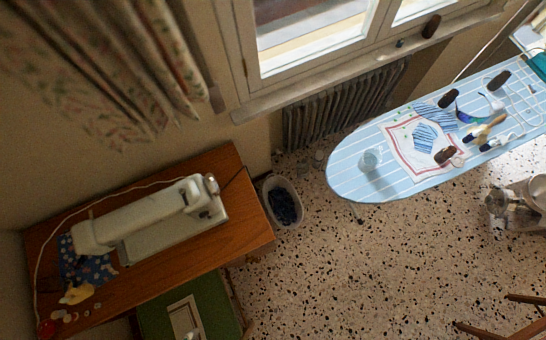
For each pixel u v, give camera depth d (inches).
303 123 60.37
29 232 45.27
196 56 29.97
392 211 74.93
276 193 74.98
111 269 42.58
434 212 74.61
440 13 45.01
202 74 32.70
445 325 65.97
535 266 69.75
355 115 69.11
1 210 39.81
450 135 44.91
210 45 30.16
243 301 68.56
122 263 41.02
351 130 82.99
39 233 45.18
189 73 27.80
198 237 44.41
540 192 63.53
